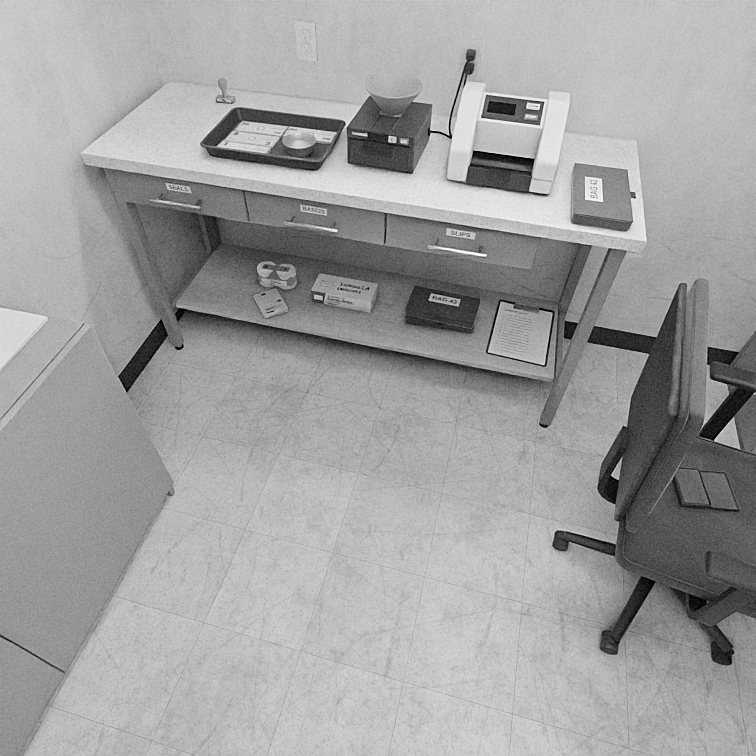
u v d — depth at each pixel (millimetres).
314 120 1750
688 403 984
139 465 1625
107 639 1607
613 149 1716
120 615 1651
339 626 1639
